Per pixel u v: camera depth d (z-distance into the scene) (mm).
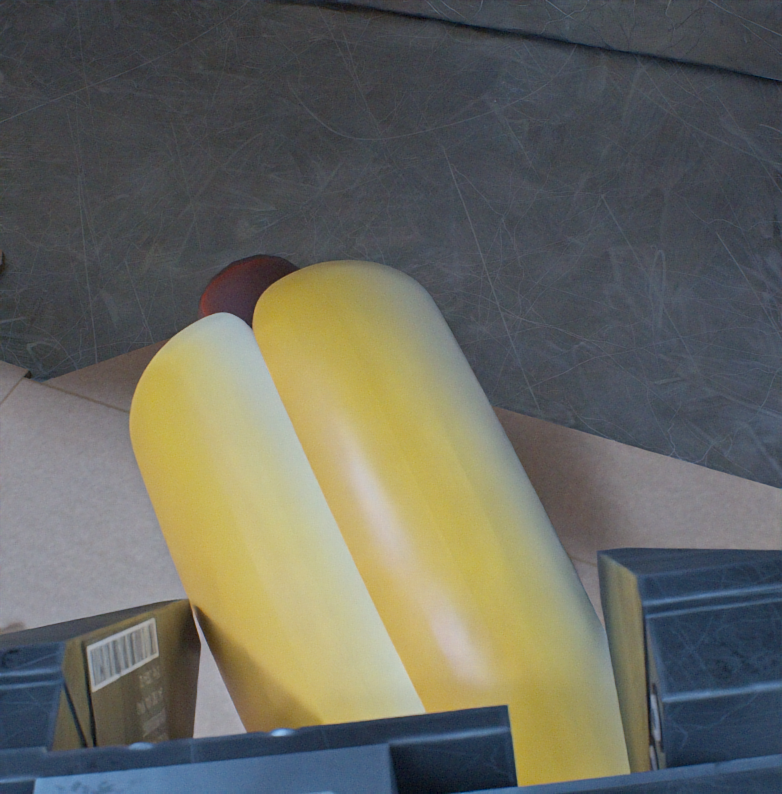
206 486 304
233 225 630
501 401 545
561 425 533
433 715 199
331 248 610
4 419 585
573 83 642
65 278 631
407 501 293
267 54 697
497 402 545
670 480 506
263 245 619
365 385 303
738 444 513
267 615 293
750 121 607
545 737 285
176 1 738
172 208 644
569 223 592
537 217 597
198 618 310
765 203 578
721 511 494
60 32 743
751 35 607
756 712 203
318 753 197
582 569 492
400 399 302
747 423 517
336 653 289
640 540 494
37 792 197
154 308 610
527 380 548
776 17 595
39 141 692
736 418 519
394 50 680
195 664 305
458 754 198
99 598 523
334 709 288
